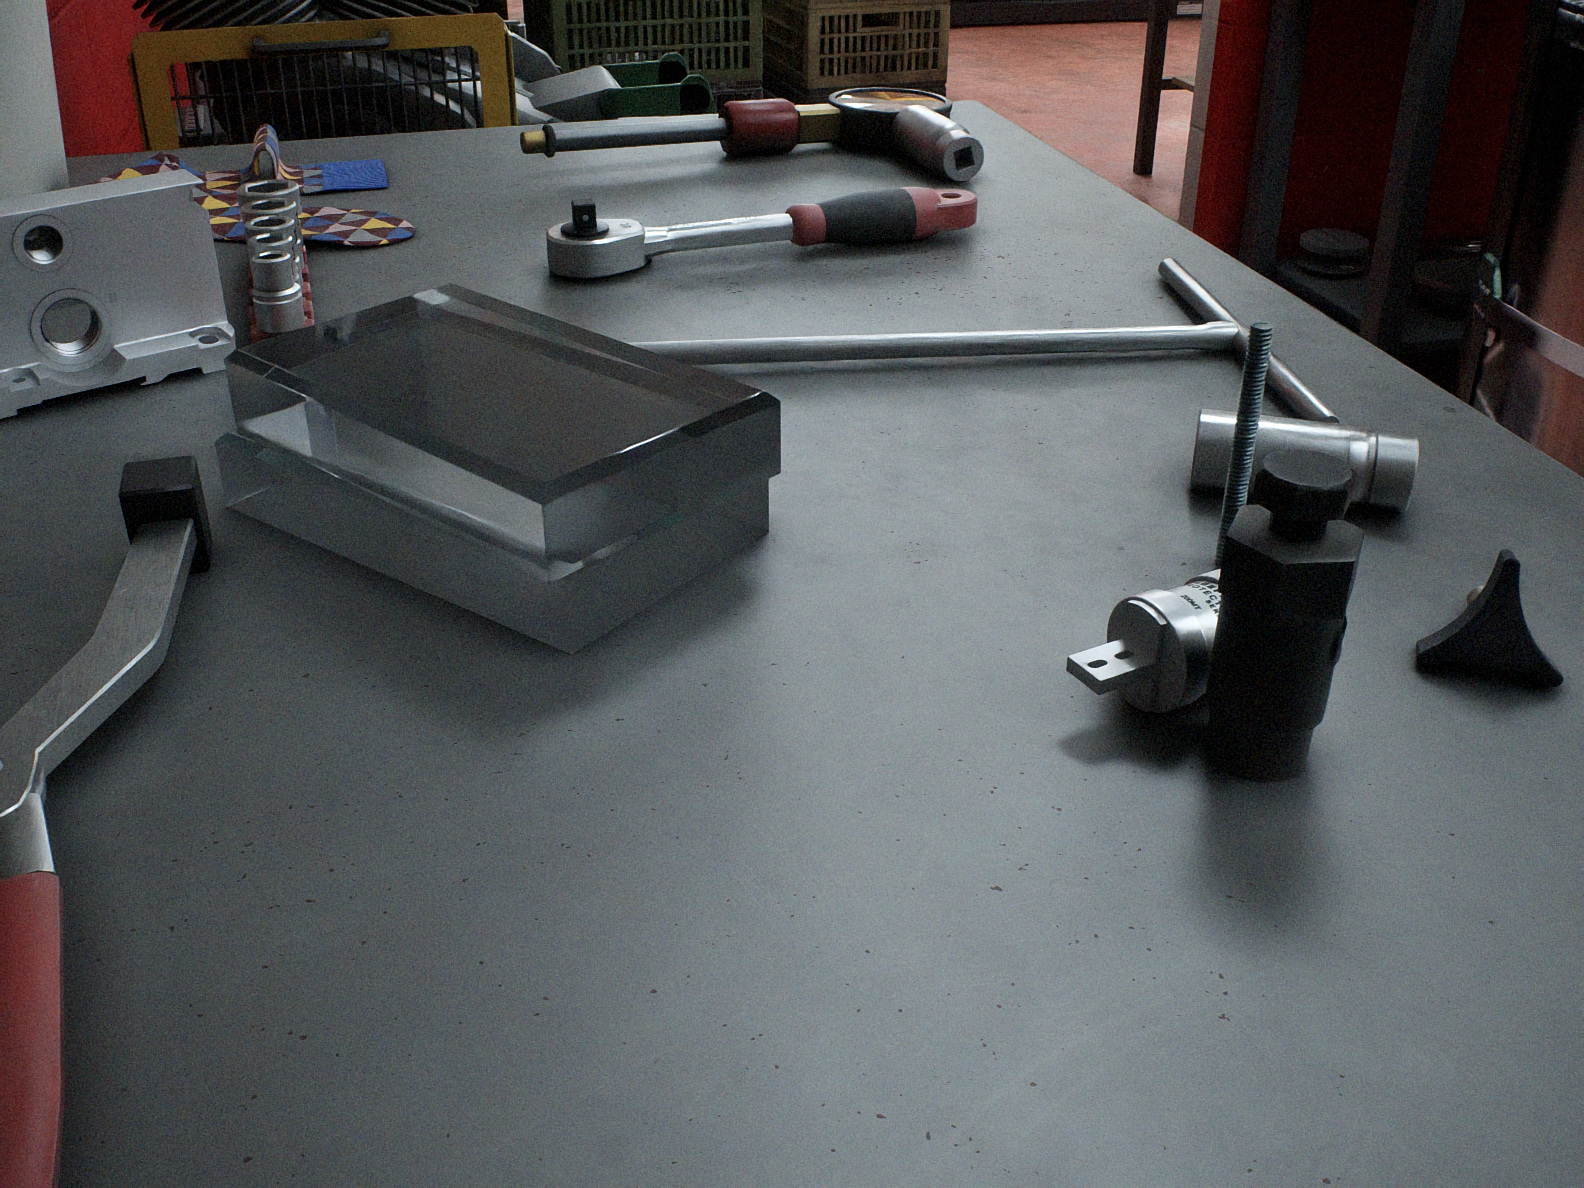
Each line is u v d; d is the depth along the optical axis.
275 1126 0.266
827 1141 0.264
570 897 0.318
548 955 0.303
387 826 0.338
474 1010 0.290
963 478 0.491
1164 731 0.370
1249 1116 0.268
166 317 0.568
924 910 0.315
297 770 0.356
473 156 0.847
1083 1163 0.259
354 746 0.364
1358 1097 0.271
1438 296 2.622
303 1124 0.266
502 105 1.308
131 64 1.224
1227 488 0.429
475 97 1.300
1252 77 2.755
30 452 0.509
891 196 0.696
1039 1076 0.276
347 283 0.659
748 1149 0.262
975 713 0.377
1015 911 0.315
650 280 0.661
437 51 1.435
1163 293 0.648
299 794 0.348
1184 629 0.361
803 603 0.423
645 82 1.579
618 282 0.658
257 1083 0.274
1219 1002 0.292
